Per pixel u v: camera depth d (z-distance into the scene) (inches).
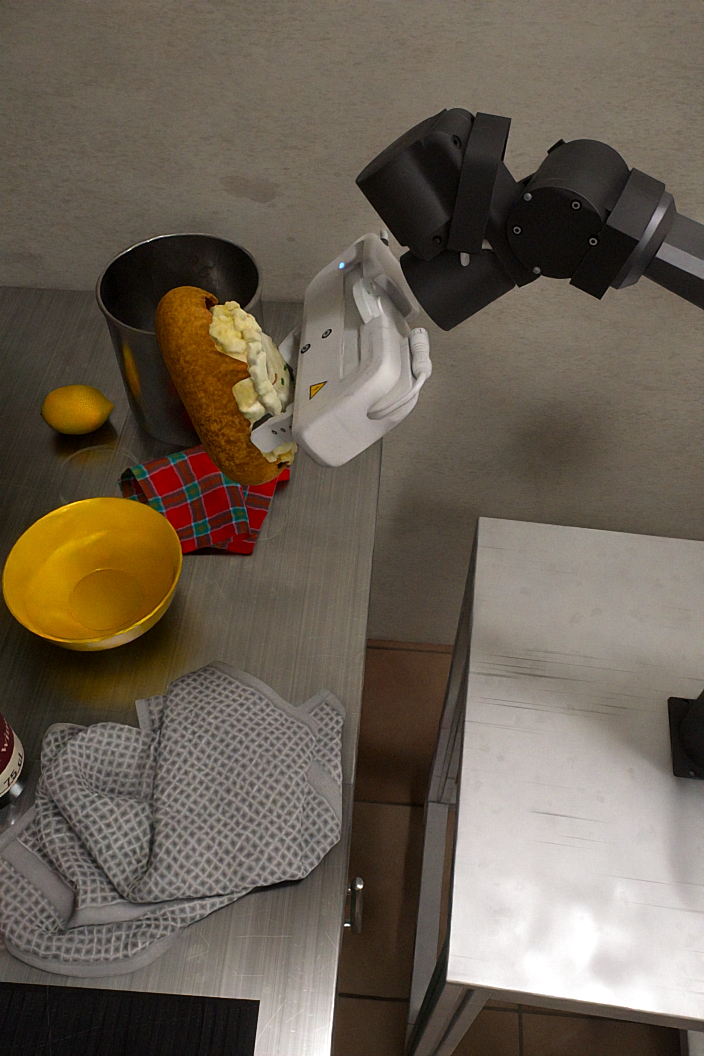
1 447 40.74
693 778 31.47
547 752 32.08
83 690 33.35
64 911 28.49
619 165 19.14
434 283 21.30
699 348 48.16
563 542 37.76
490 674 33.97
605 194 18.53
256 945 28.03
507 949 28.11
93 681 33.58
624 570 36.90
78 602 35.42
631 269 18.90
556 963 27.87
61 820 29.52
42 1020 26.64
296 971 27.58
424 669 73.74
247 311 36.40
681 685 33.72
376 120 39.55
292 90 38.78
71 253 46.55
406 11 35.86
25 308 46.67
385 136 40.10
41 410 40.37
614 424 53.19
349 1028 57.91
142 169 42.38
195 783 29.70
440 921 61.89
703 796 31.12
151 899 27.60
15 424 41.62
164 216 44.33
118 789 30.57
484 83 37.88
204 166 41.99
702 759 31.27
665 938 28.33
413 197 20.12
